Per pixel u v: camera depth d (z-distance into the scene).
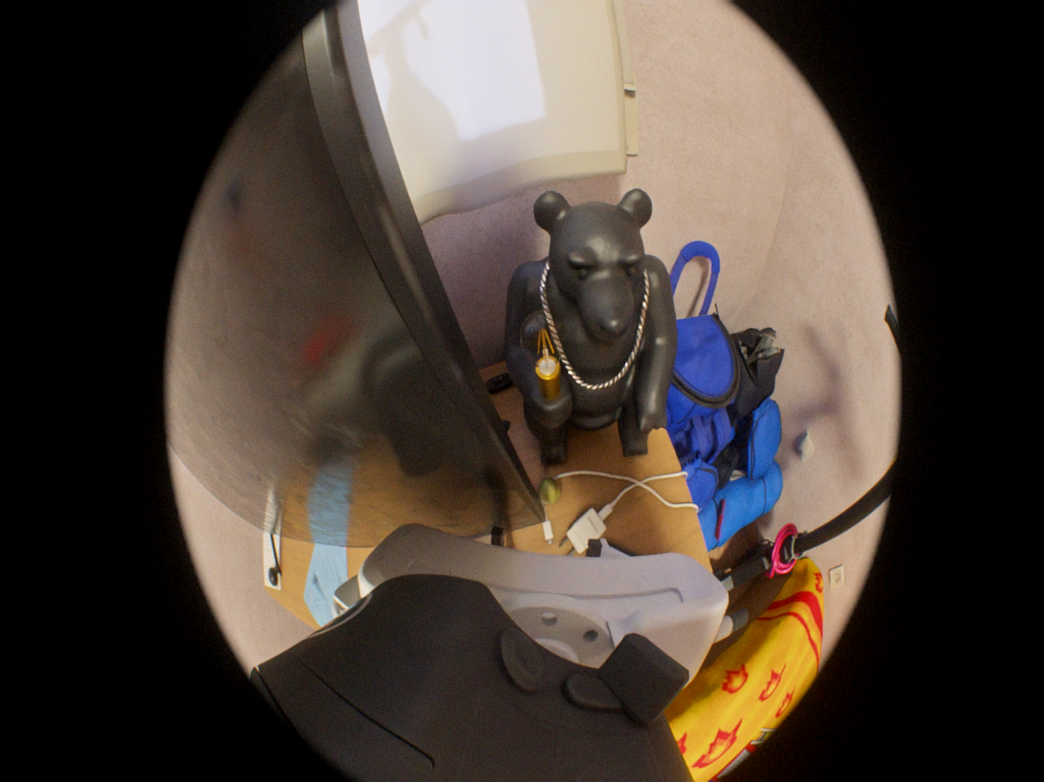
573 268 0.203
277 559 0.292
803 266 0.309
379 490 0.124
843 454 0.191
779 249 0.398
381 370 0.063
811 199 0.172
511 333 0.309
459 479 0.130
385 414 0.077
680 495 0.321
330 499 0.126
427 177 0.231
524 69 0.148
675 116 0.230
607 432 0.403
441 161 0.207
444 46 0.099
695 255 0.426
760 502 0.468
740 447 0.654
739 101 0.152
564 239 0.201
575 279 0.208
